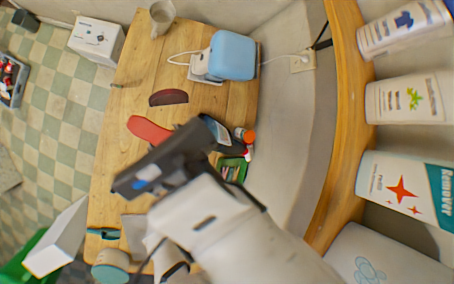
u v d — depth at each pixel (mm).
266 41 633
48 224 677
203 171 145
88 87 1307
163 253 223
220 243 55
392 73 100
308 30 393
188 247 62
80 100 1257
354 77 121
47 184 895
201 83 558
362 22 178
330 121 236
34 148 1003
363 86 122
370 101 101
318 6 354
